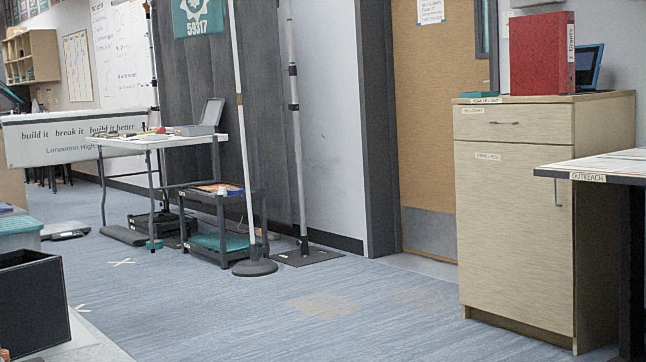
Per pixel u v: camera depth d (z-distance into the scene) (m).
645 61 2.572
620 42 2.642
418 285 3.519
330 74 4.194
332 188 4.337
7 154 5.206
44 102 9.936
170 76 5.505
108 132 5.378
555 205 2.469
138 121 5.769
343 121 4.150
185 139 4.544
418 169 3.970
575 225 2.471
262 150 4.481
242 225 5.317
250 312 3.265
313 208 4.545
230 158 4.842
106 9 7.247
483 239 2.818
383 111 4.023
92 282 3.964
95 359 0.837
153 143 4.422
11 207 3.711
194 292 3.643
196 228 5.162
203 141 4.618
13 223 3.308
